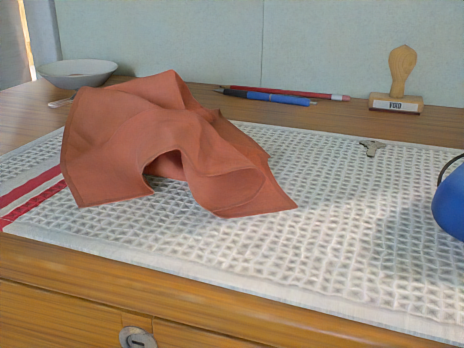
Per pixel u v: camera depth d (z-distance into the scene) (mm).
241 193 339
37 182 362
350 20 574
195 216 318
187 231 301
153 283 257
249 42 625
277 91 607
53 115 521
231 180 355
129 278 261
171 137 335
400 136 475
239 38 627
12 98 580
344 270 265
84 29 695
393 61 523
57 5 692
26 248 286
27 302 332
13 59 712
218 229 303
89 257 278
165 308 256
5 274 288
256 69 637
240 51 634
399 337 223
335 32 585
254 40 622
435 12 542
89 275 266
